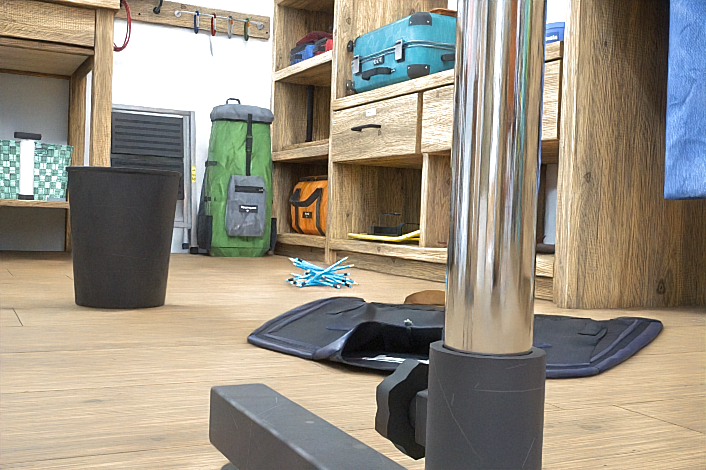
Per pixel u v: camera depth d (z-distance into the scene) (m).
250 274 2.397
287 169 3.610
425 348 1.072
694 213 1.936
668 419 0.784
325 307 1.529
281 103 3.584
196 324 1.309
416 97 2.446
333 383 0.892
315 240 3.115
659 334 1.403
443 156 2.454
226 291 1.864
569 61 1.775
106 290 1.462
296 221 3.427
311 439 0.321
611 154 1.809
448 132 2.282
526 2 0.212
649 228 1.871
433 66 2.511
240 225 3.224
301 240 3.240
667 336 1.381
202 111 3.470
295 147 3.411
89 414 0.719
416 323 1.360
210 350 1.071
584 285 1.788
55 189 2.852
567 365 1.007
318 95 3.664
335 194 3.003
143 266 1.480
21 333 1.152
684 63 1.550
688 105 1.539
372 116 2.701
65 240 3.184
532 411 0.214
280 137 3.589
